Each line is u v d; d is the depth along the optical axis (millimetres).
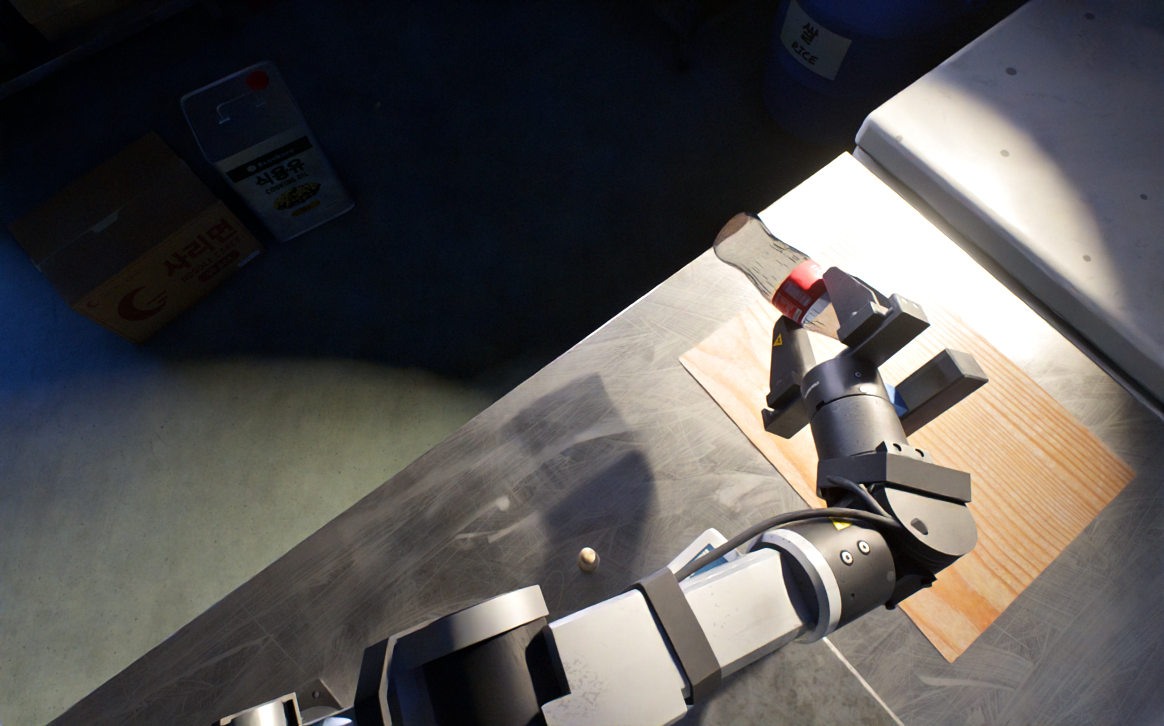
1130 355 680
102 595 1396
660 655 278
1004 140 760
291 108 1481
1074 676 553
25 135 1895
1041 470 620
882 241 723
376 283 1678
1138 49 810
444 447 642
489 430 648
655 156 1817
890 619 573
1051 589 580
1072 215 719
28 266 1721
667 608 288
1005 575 584
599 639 270
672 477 626
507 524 612
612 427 646
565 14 2038
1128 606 573
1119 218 716
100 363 1607
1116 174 739
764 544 341
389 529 612
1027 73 799
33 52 1820
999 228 723
